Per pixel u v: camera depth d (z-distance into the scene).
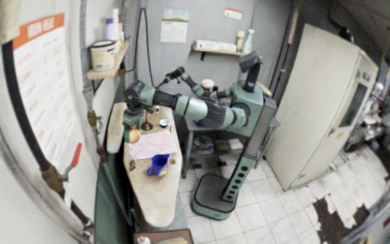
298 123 1.889
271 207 1.905
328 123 1.435
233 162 2.471
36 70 0.277
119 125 1.092
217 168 2.348
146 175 1.028
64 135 0.474
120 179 1.580
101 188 0.883
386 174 2.399
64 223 0.249
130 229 1.485
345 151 3.032
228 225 1.689
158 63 1.795
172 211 0.866
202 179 1.860
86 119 0.733
